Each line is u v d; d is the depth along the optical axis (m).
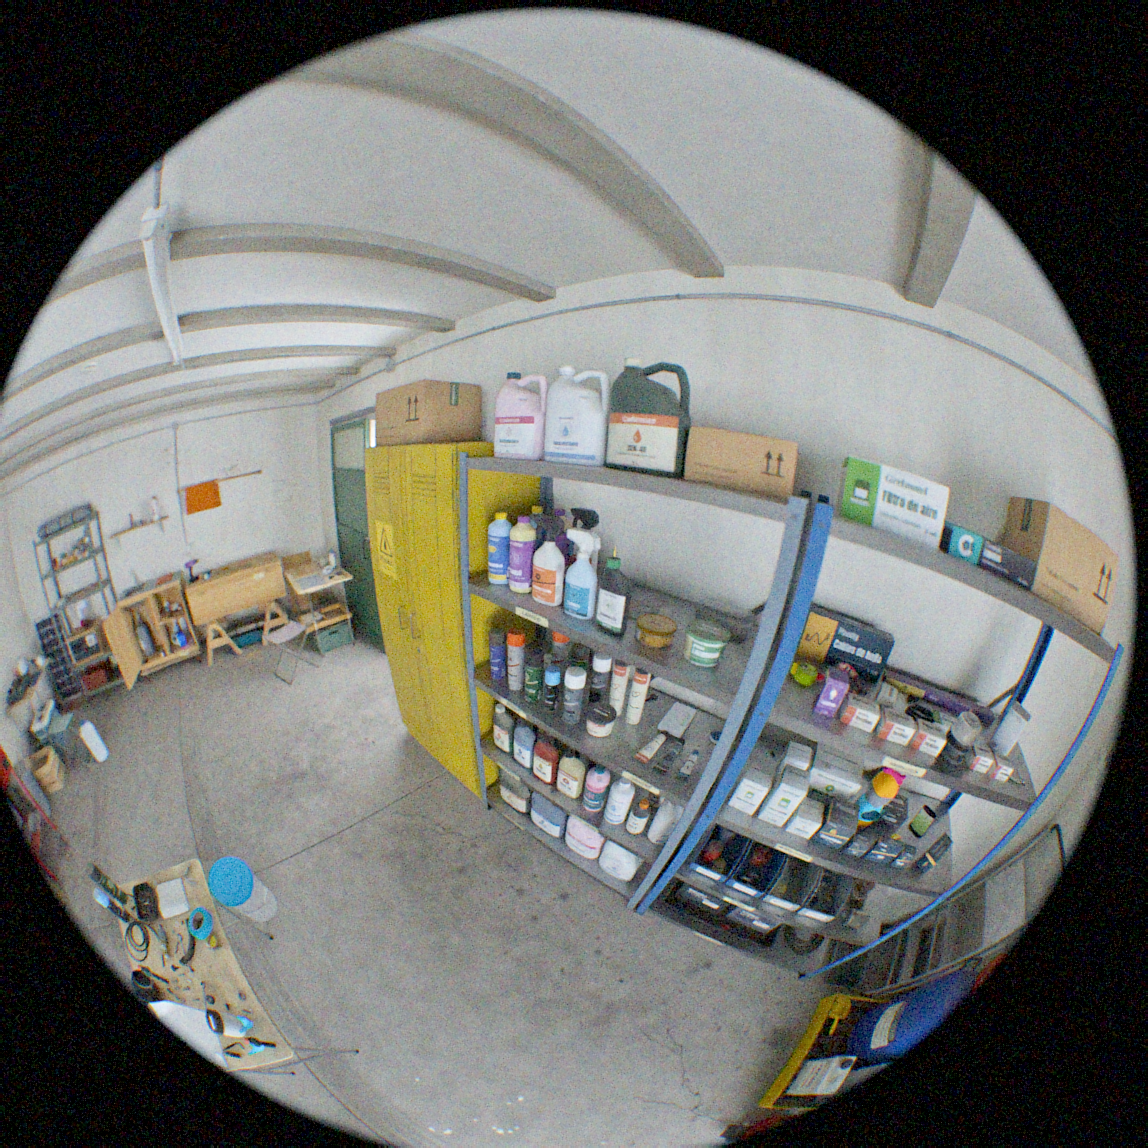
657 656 0.906
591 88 0.152
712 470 0.750
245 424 2.726
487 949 1.044
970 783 0.340
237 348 1.190
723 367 0.927
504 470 1.033
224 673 2.512
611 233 0.710
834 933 0.592
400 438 1.491
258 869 1.090
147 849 0.756
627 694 1.398
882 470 0.492
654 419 0.776
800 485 0.894
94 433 1.122
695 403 1.029
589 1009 0.769
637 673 1.168
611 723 1.159
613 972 0.945
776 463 0.656
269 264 0.577
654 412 0.770
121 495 1.737
